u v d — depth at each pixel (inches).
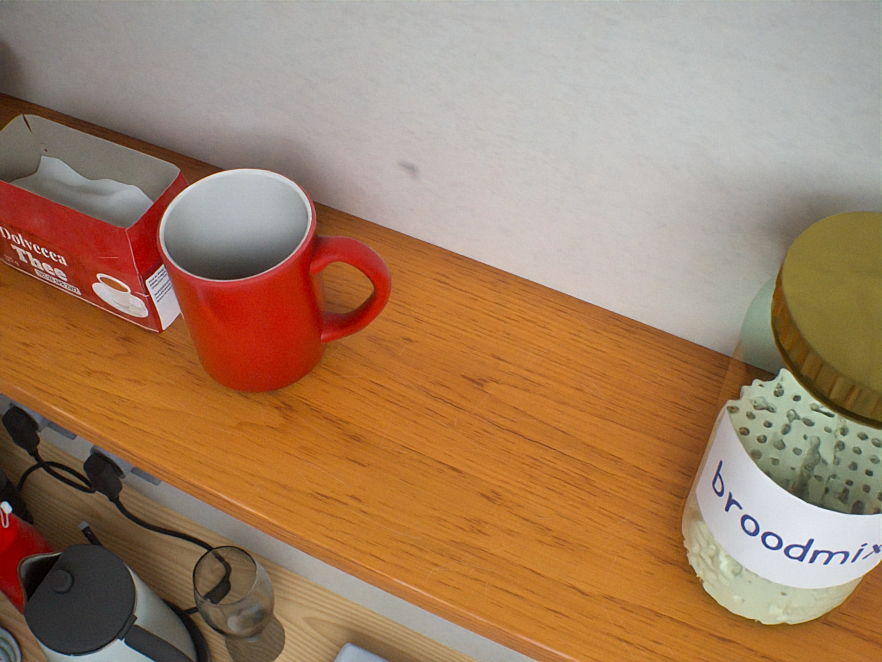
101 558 39.07
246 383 22.11
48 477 51.35
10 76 28.57
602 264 22.66
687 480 20.90
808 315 13.85
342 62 21.89
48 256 23.32
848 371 13.26
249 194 21.79
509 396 22.31
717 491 17.02
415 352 23.08
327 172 24.93
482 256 24.46
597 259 22.62
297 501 20.95
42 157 25.31
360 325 22.04
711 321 22.24
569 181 21.30
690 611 19.16
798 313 13.88
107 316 24.00
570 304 23.74
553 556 20.02
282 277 19.88
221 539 49.11
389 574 19.92
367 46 21.19
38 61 27.31
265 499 20.99
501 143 21.45
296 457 21.57
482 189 22.77
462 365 22.83
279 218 22.15
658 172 19.92
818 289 14.12
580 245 22.56
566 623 19.16
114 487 41.68
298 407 22.32
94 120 28.13
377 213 25.18
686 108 18.43
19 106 28.92
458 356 22.98
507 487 20.99
